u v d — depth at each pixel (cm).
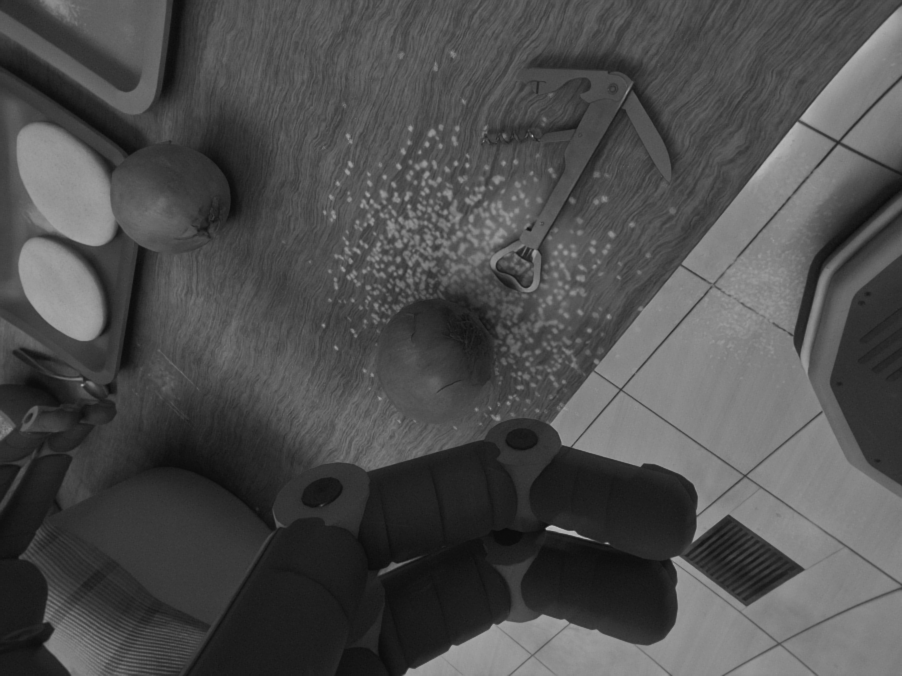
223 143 36.8
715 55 23.7
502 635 172.2
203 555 44.4
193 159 33.4
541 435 9.6
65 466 33.6
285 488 8.7
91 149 41.0
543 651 167.0
